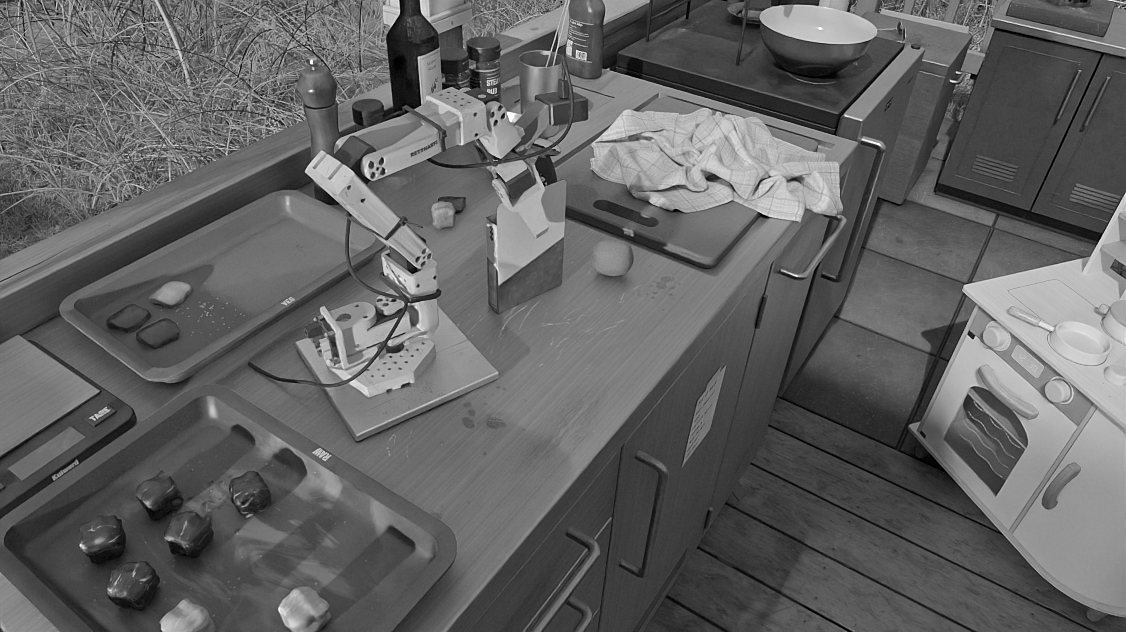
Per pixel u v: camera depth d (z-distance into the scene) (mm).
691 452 1130
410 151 665
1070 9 2437
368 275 943
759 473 1870
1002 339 1570
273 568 625
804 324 1798
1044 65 2468
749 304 1083
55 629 579
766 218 1098
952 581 1650
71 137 3852
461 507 682
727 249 1016
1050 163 2606
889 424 2010
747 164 1094
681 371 876
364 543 647
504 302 888
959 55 2645
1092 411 1412
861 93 1587
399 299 745
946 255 2637
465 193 1101
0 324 813
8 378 757
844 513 1784
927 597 1619
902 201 2858
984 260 2620
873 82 1607
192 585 610
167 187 1090
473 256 981
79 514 656
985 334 1597
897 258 2613
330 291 916
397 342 792
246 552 636
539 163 953
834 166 1168
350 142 657
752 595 1614
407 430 751
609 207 1091
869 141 1511
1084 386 1410
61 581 607
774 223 1066
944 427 1789
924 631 1559
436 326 805
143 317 853
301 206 1019
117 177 3545
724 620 1568
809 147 1237
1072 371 1442
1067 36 2378
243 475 662
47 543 634
